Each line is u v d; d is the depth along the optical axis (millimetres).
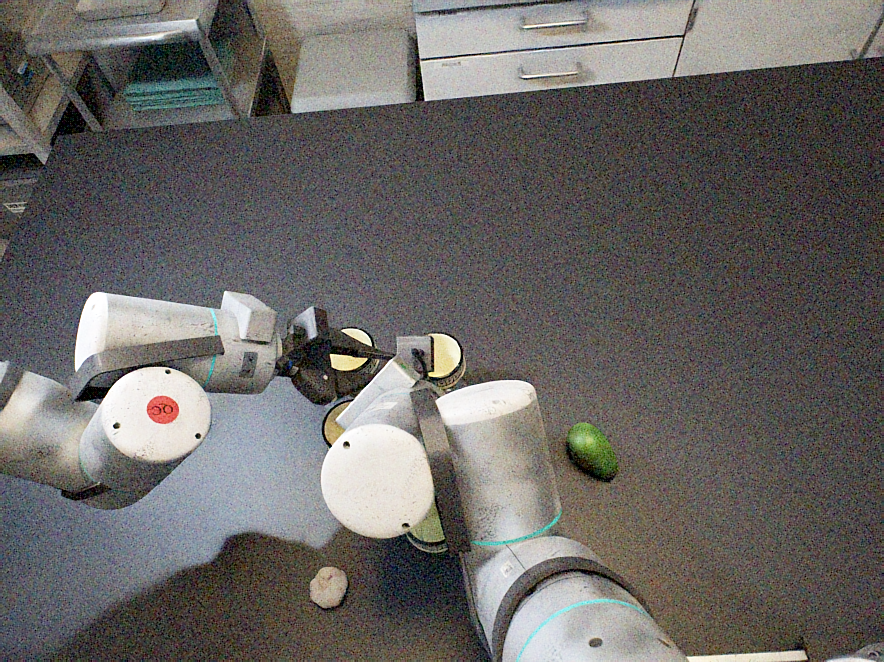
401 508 479
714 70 1443
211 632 788
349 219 1168
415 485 475
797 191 1119
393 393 594
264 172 1258
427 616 778
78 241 1190
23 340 1069
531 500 490
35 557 859
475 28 1330
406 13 1832
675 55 1405
